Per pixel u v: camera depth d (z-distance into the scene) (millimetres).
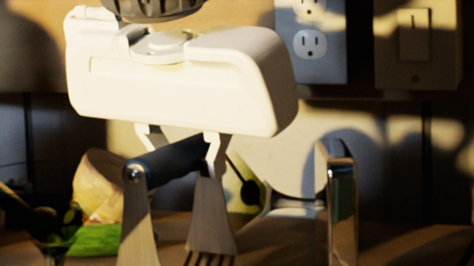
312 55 1272
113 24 1085
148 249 1021
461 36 1250
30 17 1427
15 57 1439
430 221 1370
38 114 1515
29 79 1436
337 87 1314
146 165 1017
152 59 1037
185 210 1462
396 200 1376
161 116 1069
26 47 1433
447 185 1355
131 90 1079
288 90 1020
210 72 1029
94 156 1332
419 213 1368
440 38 1223
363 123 1380
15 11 1433
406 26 1228
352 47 1289
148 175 1016
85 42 1090
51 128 1511
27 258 1236
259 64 997
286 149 1413
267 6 1331
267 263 1193
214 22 1353
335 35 1263
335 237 1023
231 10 1345
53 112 1507
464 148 1345
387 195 1380
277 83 1009
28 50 1432
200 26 1359
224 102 1028
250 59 994
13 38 1437
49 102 1508
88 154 1328
